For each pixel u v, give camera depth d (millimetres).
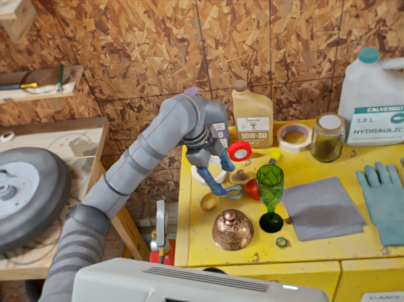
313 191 1003
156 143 809
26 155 1165
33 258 1026
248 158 1121
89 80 1256
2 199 1096
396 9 1053
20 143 1345
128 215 1616
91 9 1065
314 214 958
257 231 959
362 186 981
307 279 906
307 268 882
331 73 1221
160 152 820
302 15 1070
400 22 1083
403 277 890
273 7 1054
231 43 1142
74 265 673
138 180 844
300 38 1126
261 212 994
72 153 1273
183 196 1064
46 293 622
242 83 989
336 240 913
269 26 1098
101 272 323
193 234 980
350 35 1116
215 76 1236
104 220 846
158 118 817
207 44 1146
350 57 1174
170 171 1622
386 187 966
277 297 297
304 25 1094
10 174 1168
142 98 1312
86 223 819
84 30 1116
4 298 1563
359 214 942
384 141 1058
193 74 1232
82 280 321
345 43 1137
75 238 743
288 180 1048
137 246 1703
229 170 1013
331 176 1037
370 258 883
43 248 1042
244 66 1205
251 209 1004
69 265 671
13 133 1367
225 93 1290
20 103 1339
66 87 1133
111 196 834
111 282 315
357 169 1039
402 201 939
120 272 326
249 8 1057
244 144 1072
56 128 1371
